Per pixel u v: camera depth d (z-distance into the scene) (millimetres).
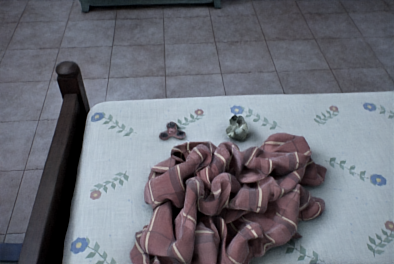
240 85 2121
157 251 823
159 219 875
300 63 2265
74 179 1200
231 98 1264
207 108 1226
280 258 883
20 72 2180
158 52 2326
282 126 1179
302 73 2200
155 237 844
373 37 2463
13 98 2029
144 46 2368
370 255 892
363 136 1165
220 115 1205
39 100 2020
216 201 858
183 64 2247
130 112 1208
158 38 2430
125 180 1030
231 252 815
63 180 1031
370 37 2462
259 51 2344
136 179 1032
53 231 928
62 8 2674
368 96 1296
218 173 944
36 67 2213
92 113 1216
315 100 1271
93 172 1048
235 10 2679
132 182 1025
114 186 1017
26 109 1972
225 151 979
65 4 2712
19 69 2199
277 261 878
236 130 1105
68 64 1188
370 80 2162
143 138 1133
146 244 839
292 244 907
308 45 2394
